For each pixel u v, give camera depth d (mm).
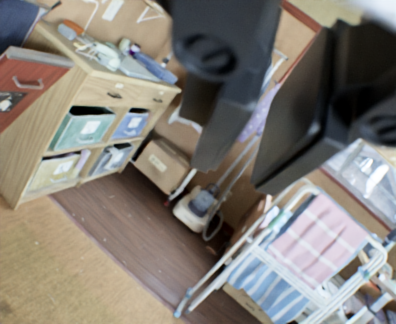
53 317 1127
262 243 1916
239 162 2791
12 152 1402
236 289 2048
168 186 2522
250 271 1891
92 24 1814
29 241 1366
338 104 56
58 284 1284
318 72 62
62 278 1327
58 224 1595
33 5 1105
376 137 54
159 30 2549
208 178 2881
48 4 1407
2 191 1454
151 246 1987
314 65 66
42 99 1318
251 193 2797
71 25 1449
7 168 1424
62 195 1813
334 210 1385
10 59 863
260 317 2011
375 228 2545
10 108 1141
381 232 2534
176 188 2751
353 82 51
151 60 2141
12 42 1128
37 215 1539
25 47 1315
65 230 1596
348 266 2645
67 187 1905
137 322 1394
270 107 97
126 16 2040
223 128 62
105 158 2021
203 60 51
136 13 2108
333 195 2613
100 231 1782
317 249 1431
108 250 1693
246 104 54
